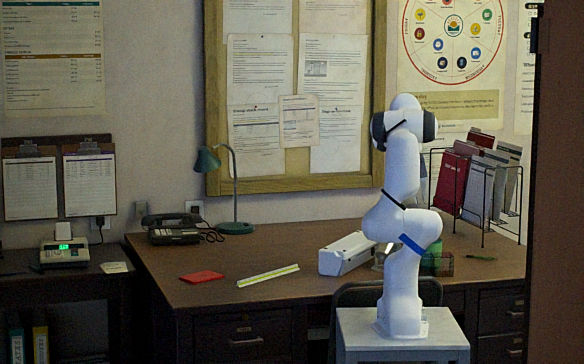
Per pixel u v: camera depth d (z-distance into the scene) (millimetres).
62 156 4435
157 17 4472
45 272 4091
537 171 1336
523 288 3896
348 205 4890
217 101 4574
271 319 3641
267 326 3641
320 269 3914
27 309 4531
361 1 4710
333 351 3668
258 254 4210
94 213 4517
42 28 4337
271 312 3632
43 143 4405
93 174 4486
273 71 4646
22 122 4384
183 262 4088
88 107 4452
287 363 3689
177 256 4178
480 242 4411
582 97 1229
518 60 5013
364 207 4916
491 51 4963
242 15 4562
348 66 4745
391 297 3329
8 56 4317
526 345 1392
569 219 1270
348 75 4753
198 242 4362
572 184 1259
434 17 4845
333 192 4856
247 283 3785
